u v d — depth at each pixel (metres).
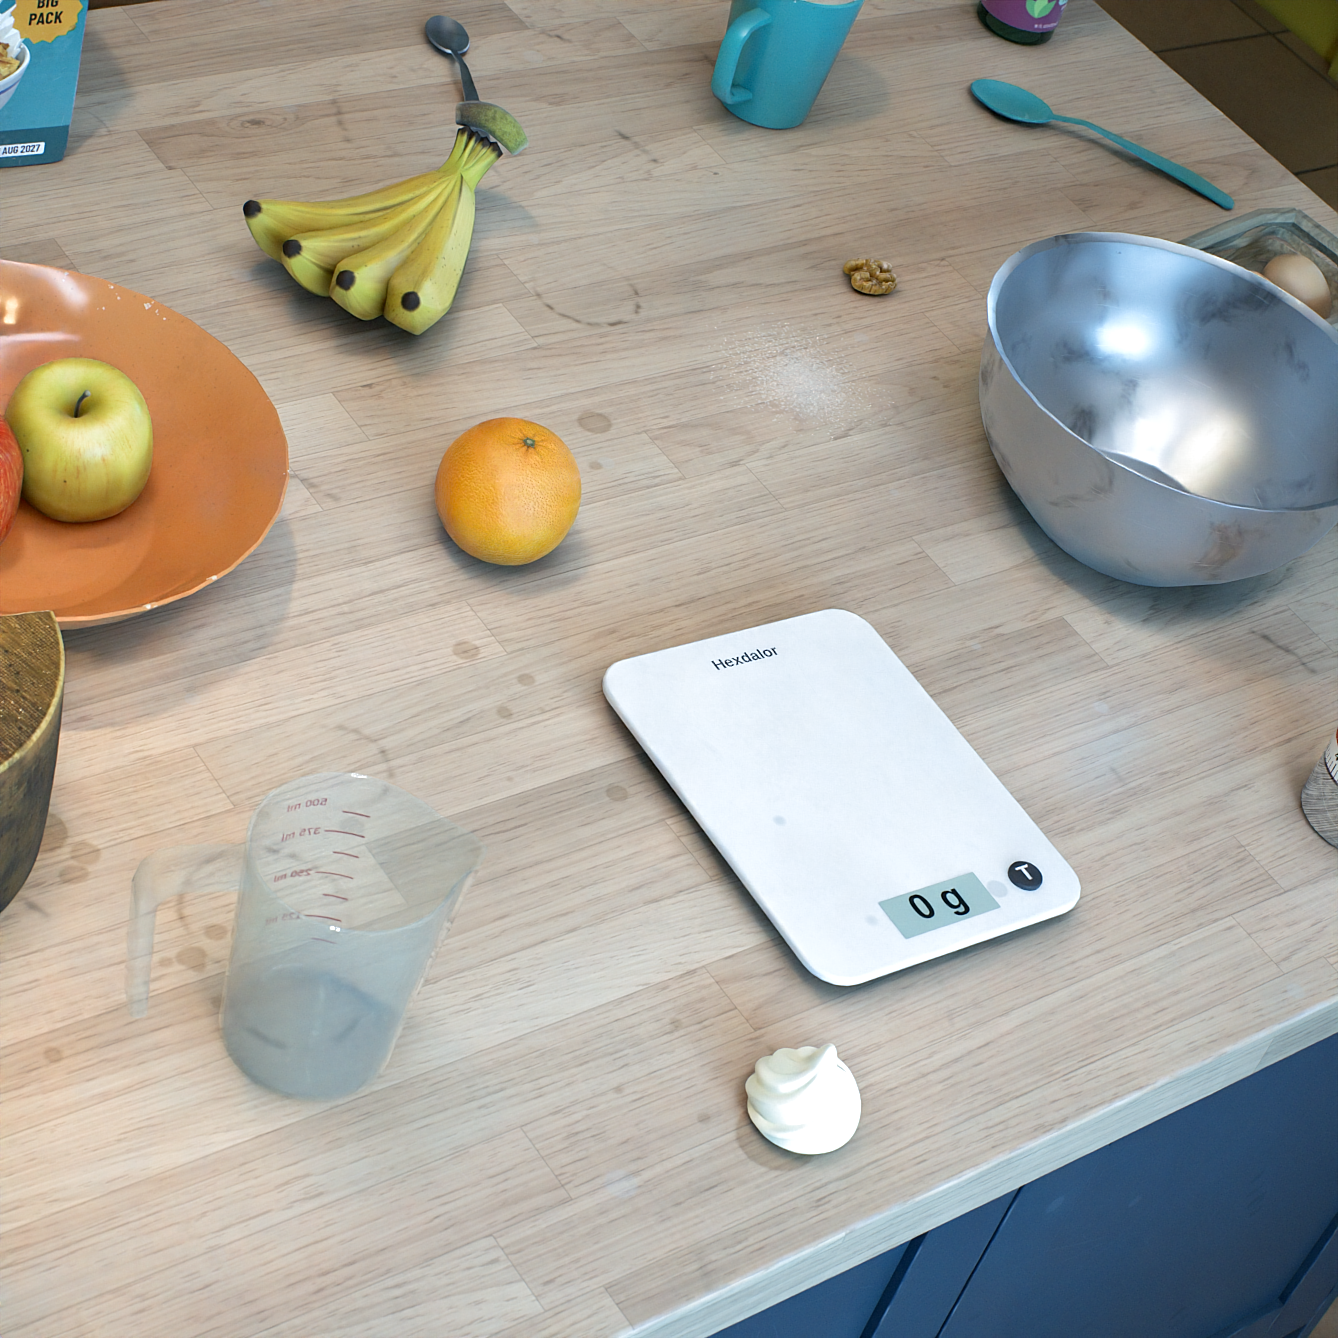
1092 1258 1.842
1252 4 4.310
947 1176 1.291
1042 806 1.487
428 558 1.500
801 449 1.653
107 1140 1.186
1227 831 1.511
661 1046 1.302
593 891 1.360
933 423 1.706
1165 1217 1.876
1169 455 1.730
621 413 1.633
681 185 1.821
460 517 1.473
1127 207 1.948
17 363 1.484
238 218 1.672
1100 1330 1.969
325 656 1.427
